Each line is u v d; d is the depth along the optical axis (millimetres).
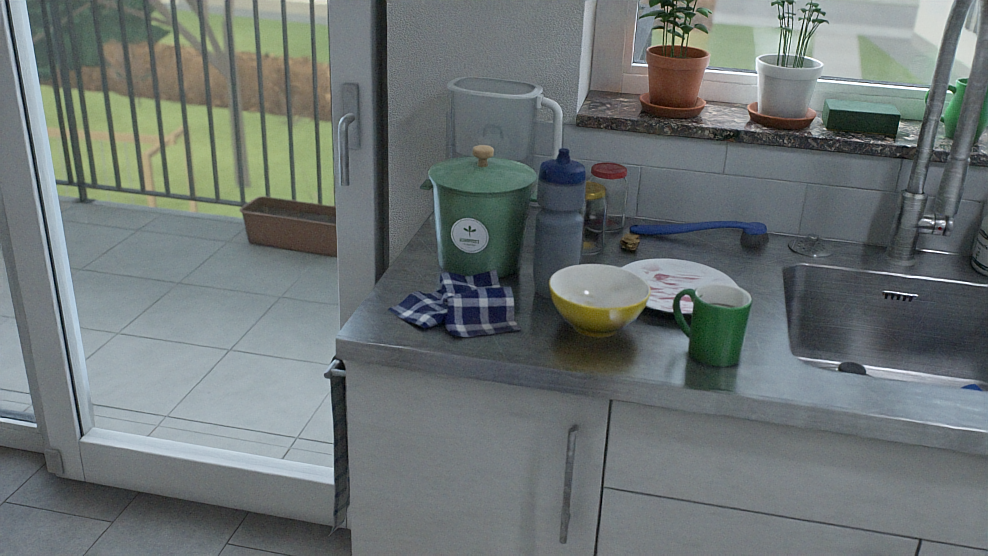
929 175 1723
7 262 2389
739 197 1813
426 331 1432
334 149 1965
